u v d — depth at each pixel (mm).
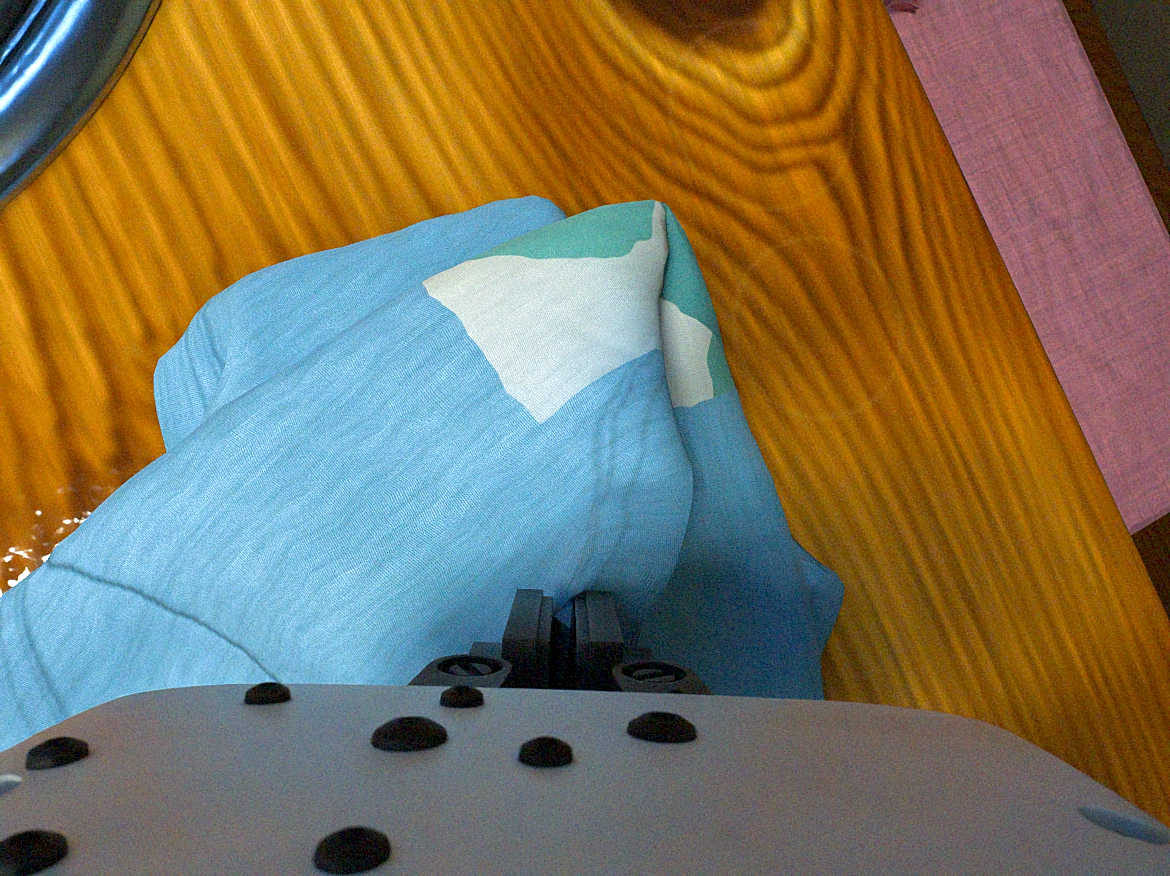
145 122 245
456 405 200
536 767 60
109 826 51
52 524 232
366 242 238
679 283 236
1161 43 673
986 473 294
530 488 195
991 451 295
